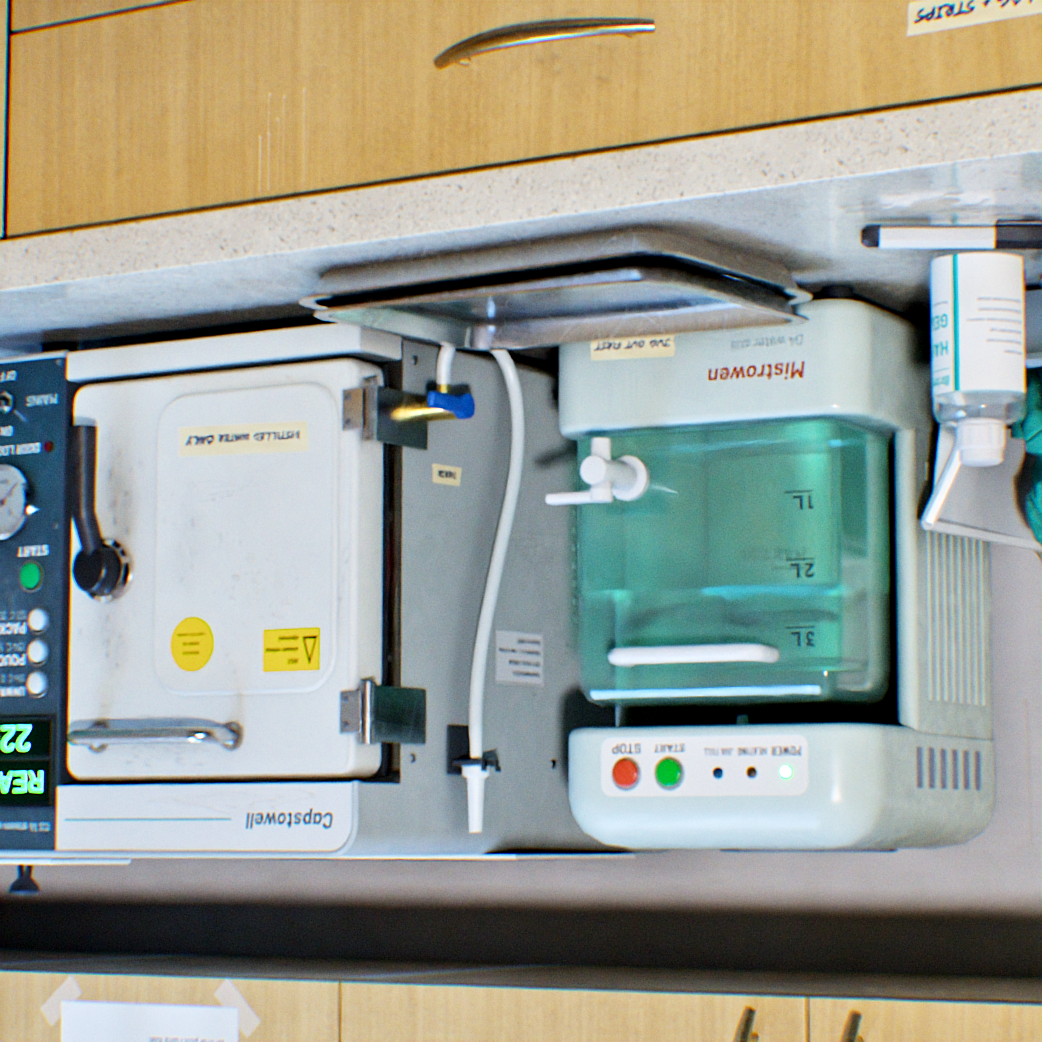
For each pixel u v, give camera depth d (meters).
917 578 2.154
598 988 2.189
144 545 2.220
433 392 2.145
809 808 2.063
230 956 2.741
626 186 1.853
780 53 1.831
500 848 2.269
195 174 2.081
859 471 2.117
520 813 2.280
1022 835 2.351
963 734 2.221
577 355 2.173
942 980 2.283
